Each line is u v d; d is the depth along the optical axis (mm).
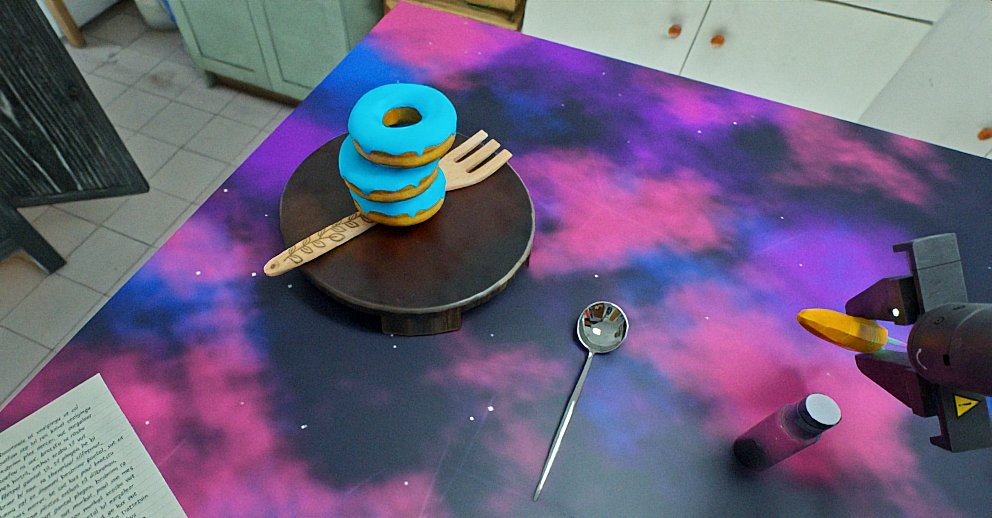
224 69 1870
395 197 479
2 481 441
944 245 350
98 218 1660
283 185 629
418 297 496
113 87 2007
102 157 1346
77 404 478
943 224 614
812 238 599
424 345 517
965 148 1300
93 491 438
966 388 326
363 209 508
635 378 502
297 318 531
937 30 1147
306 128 684
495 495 443
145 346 511
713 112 715
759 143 684
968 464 464
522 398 490
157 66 2081
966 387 325
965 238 603
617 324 519
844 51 1094
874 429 479
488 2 1467
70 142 1295
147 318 528
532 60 772
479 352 514
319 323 529
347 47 1592
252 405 481
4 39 1079
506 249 529
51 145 1292
